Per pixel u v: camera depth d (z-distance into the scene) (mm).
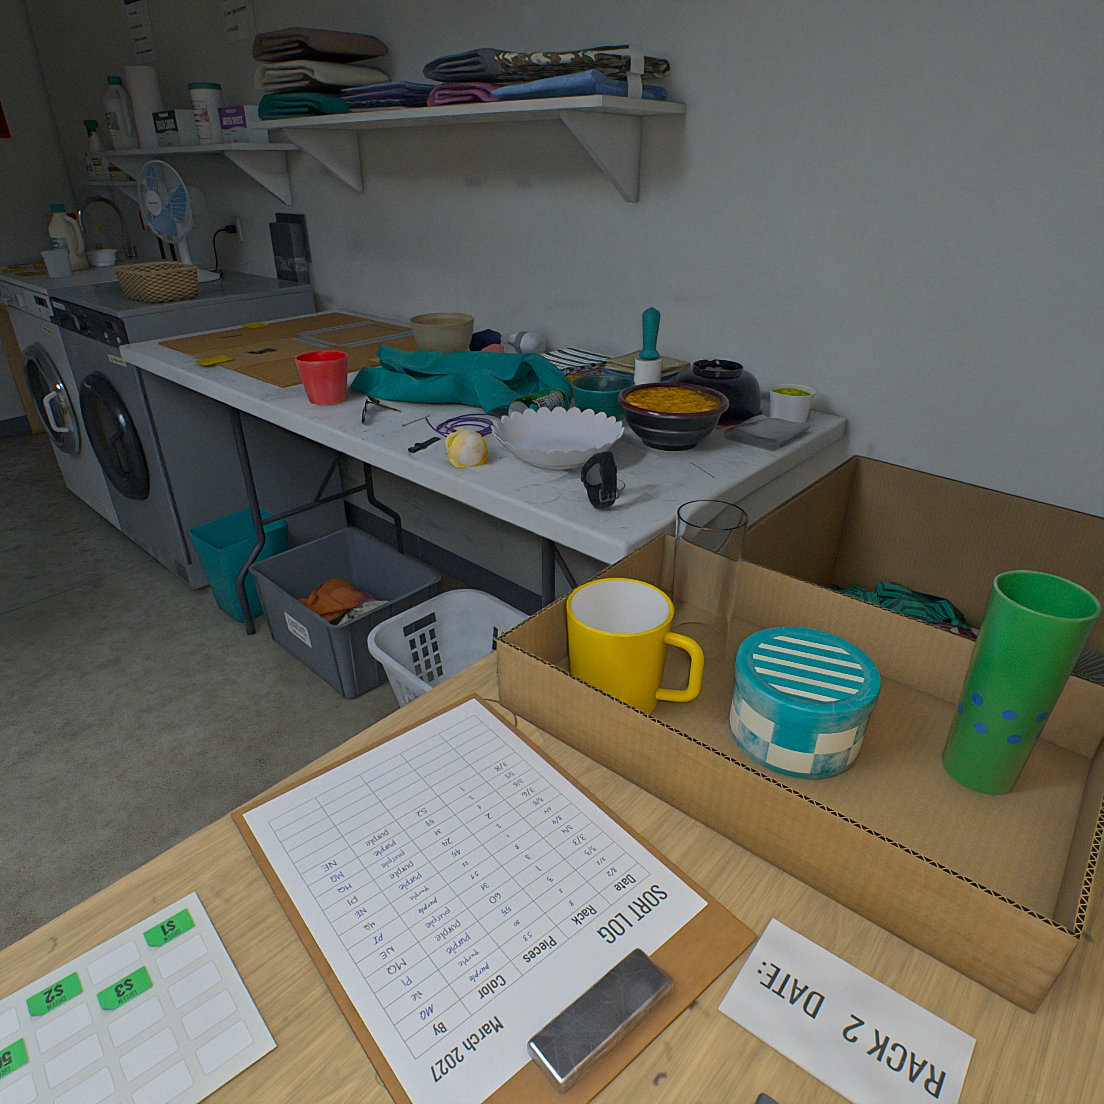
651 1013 418
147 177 2414
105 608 2479
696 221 1546
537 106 1382
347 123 1819
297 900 481
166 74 2790
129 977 433
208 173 2839
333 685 2095
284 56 1887
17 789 1756
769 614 751
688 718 640
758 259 1485
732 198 1475
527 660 607
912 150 1230
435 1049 399
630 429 1399
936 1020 413
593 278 1781
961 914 422
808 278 1431
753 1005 423
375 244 2298
